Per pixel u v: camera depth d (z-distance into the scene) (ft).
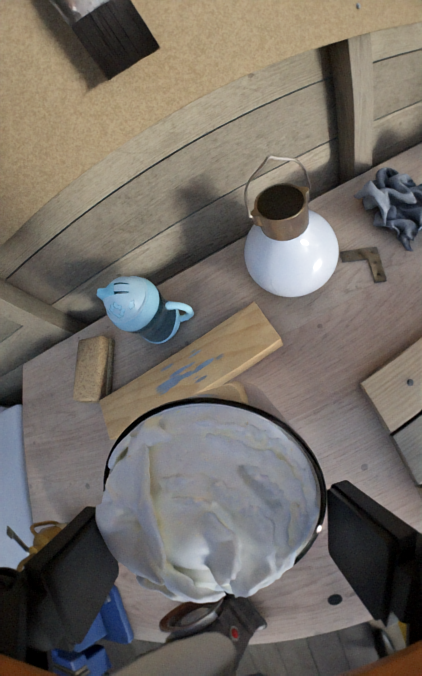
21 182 0.814
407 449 0.600
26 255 1.320
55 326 1.658
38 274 1.457
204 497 0.180
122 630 0.600
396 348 0.867
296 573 0.602
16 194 0.842
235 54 0.669
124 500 0.194
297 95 1.019
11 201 0.854
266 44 0.650
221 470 0.198
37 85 0.582
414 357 0.726
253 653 1.462
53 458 1.342
